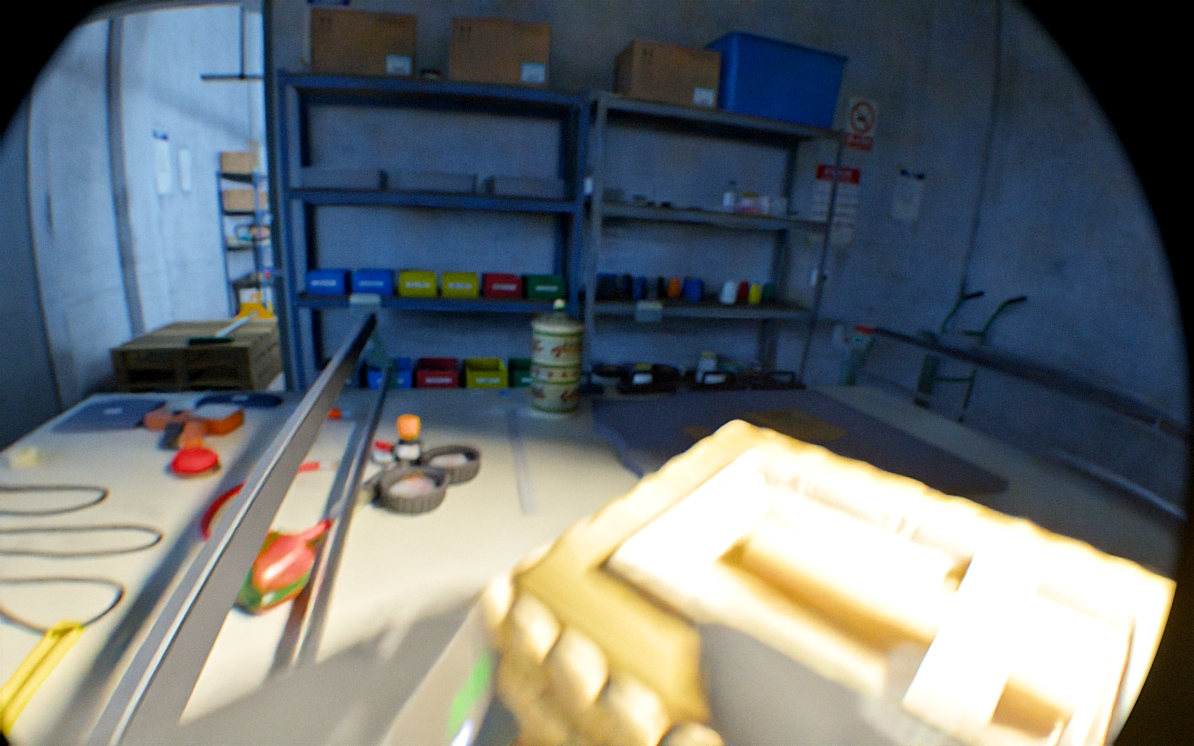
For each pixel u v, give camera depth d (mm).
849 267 3099
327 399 709
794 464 365
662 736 211
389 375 1324
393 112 2345
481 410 1269
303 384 2282
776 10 2510
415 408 1257
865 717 66
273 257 2447
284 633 551
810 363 3269
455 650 97
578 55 2418
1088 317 2522
